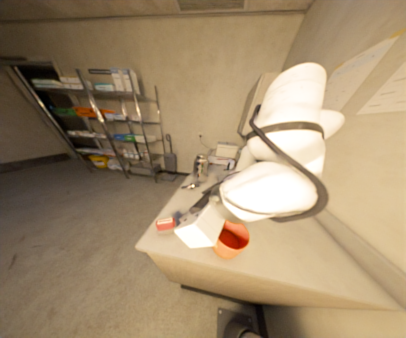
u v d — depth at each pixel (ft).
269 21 2.904
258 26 2.983
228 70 3.627
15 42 4.166
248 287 1.067
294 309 1.333
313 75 0.428
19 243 2.710
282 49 3.158
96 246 2.784
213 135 5.071
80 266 2.391
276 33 3.004
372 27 1.192
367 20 1.260
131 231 3.230
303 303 1.090
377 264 0.765
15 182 4.963
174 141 5.617
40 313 1.794
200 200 0.568
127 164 6.064
